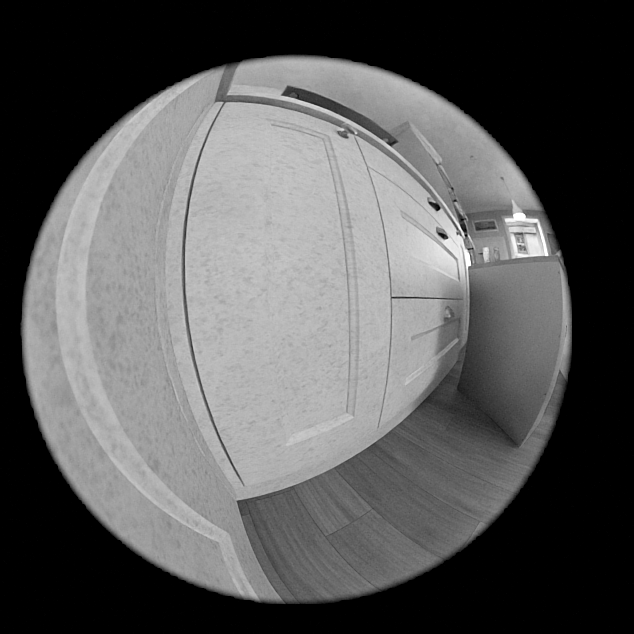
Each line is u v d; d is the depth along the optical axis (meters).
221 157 0.113
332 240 0.201
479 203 1.389
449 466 0.207
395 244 0.248
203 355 0.147
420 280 0.300
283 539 0.139
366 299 0.227
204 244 0.132
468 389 0.443
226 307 0.152
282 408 0.197
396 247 0.250
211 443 0.158
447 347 0.480
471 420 0.314
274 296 0.176
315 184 0.178
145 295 0.083
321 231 0.192
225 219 0.136
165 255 0.117
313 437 0.222
